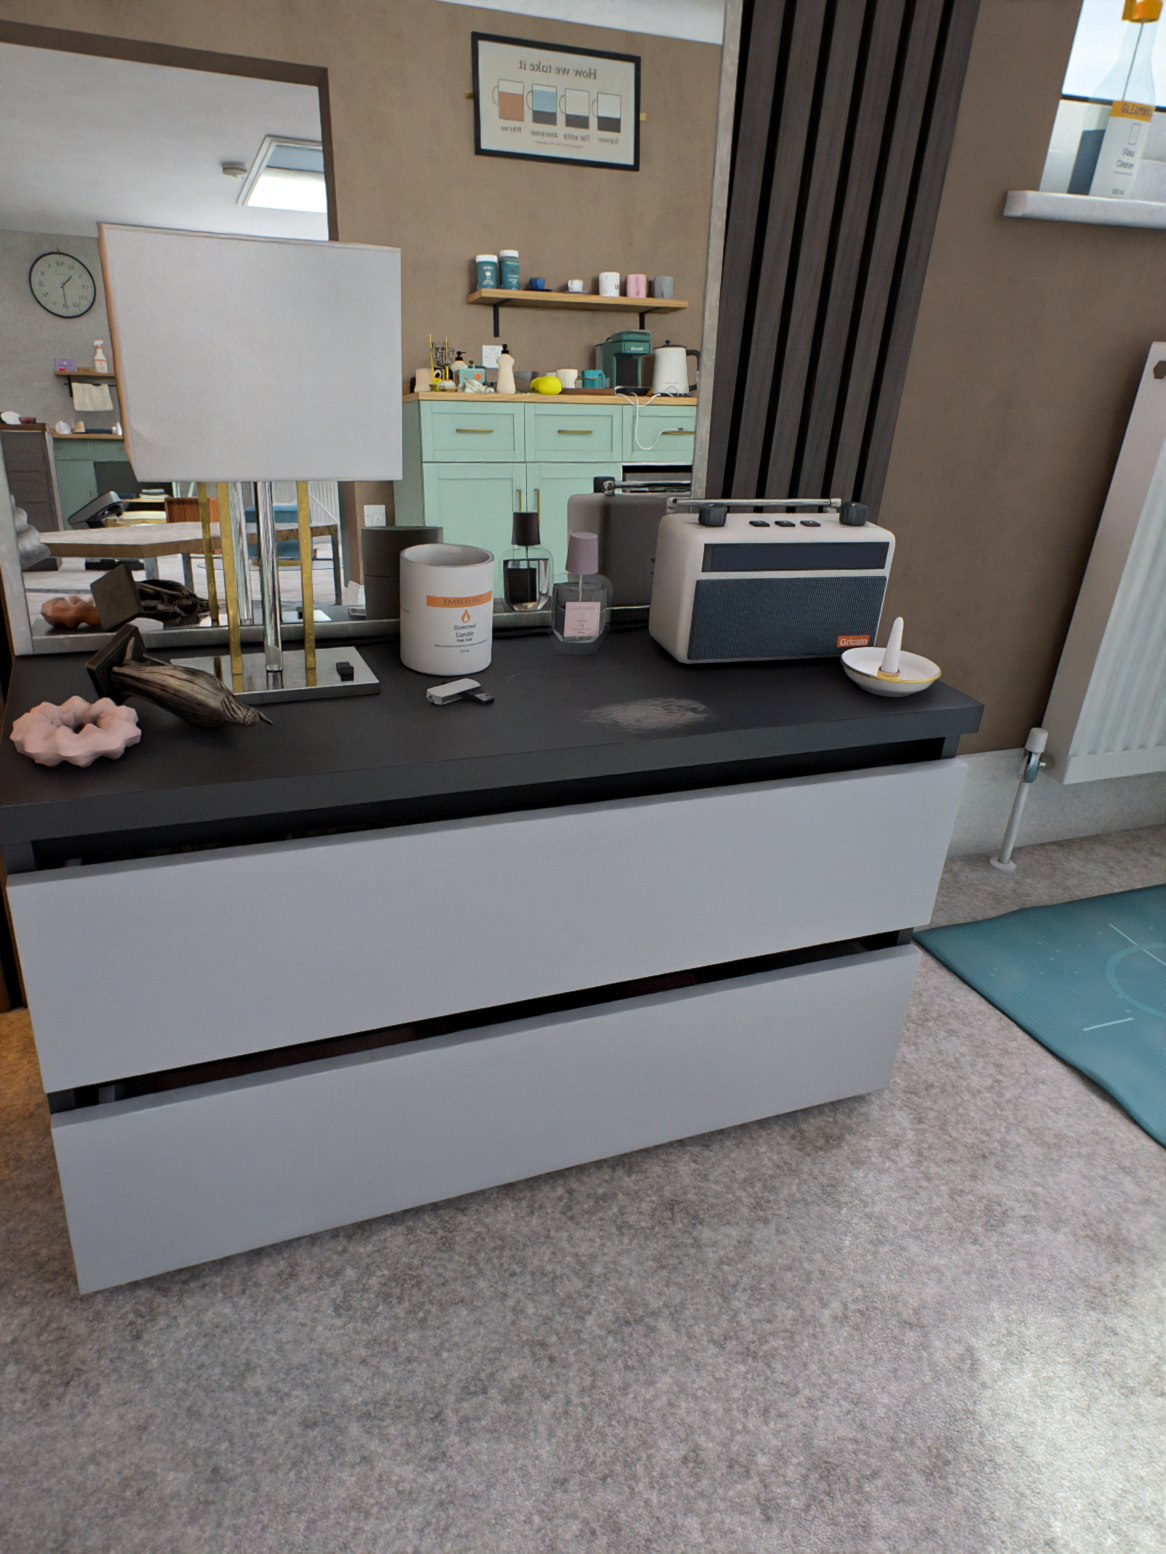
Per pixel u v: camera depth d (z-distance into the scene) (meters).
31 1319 0.894
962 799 1.652
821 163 1.149
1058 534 1.517
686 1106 1.065
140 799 0.726
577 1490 0.799
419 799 0.864
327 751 0.799
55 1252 0.951
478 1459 0.814
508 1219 1.011
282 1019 0.844
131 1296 0.917
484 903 0.868
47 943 0.746
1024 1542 0.791
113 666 0.814
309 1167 0.920
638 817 0.888
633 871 0.911
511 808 1.163
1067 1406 0.887
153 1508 0.772
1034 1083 1.234
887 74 1.135
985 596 1.517
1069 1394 0.896
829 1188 1.072
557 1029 0.957
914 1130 1.153
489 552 0.963
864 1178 1.087
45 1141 1.062
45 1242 0.960
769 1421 0.856
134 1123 0.835
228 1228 0.915
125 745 0.776
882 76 1.134
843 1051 1.119
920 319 1.293
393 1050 0.912
